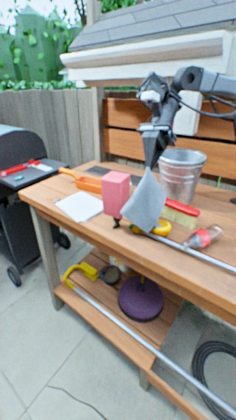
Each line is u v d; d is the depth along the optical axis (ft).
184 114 2.505
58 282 4.454
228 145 2.993
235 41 2.140
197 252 1.987
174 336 4.192
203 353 3.885
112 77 2.871
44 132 5.903
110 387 3.510
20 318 4.589
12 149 4.287
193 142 3.285
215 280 1.795
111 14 3.336
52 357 3.916
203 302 1.936
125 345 3.432
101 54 2.705
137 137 3.892
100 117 4.159
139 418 3.177
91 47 3.135
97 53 2.729
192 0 2.515
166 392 2.958
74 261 6.036
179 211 2.504
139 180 3.651
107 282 4.309
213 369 3.697
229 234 2.329
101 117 4.183
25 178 3.878
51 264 4.132
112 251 2.541
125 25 2.938
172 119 1.945
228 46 2.095
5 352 4.008
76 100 4.691
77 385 3.543
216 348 3.962
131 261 2.381
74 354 3.952
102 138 4.378
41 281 5.445
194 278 1.818
